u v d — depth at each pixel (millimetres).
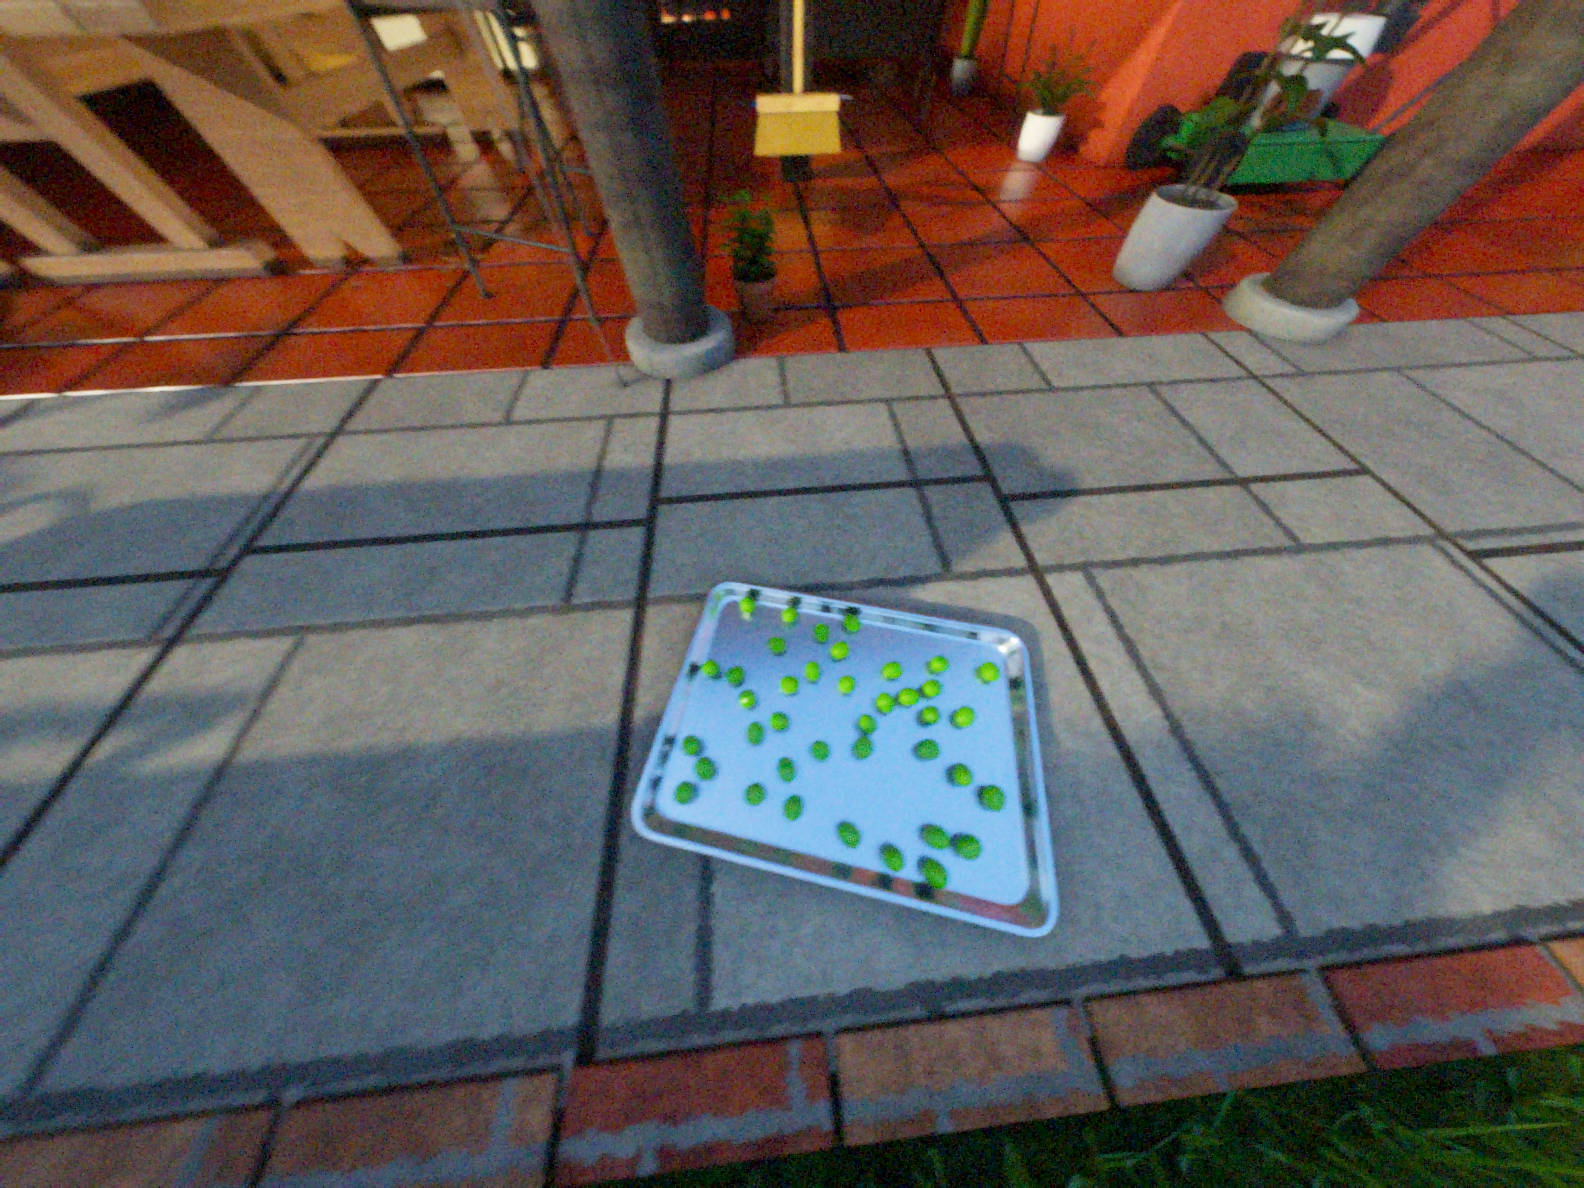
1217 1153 305
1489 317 958
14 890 394
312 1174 297
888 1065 325
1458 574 577
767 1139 306
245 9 805
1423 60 1416
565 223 813
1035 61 1890
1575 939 364
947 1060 326
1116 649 520
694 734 466
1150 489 675
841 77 2614
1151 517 637
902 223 1289
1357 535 616
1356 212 780
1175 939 370
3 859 411
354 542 625
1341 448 726
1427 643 522
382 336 939
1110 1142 308
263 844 413
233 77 837
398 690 496
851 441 736
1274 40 1345
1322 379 830
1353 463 699
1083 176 1528
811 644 525
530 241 874
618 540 618
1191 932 372
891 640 527
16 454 729
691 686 493
